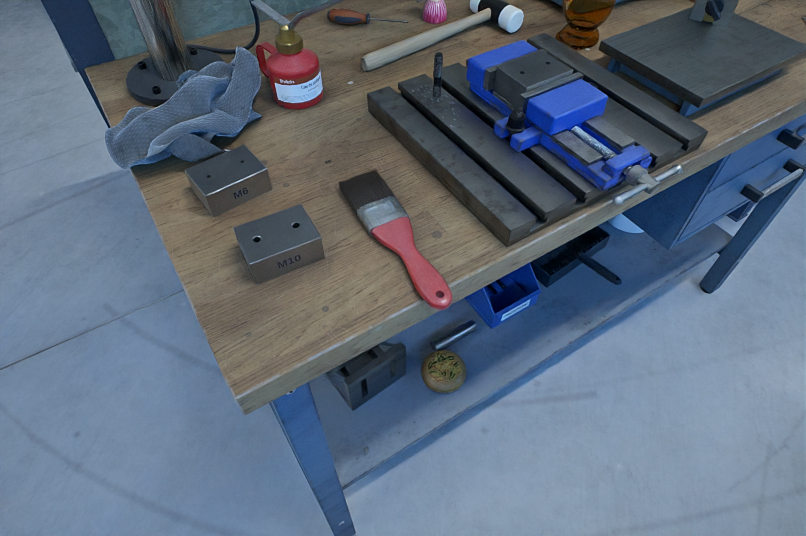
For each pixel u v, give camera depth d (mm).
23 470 1255
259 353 499
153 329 1513
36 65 2446
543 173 626
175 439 1305
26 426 1325
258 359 495
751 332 1514
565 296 1348
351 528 1109
